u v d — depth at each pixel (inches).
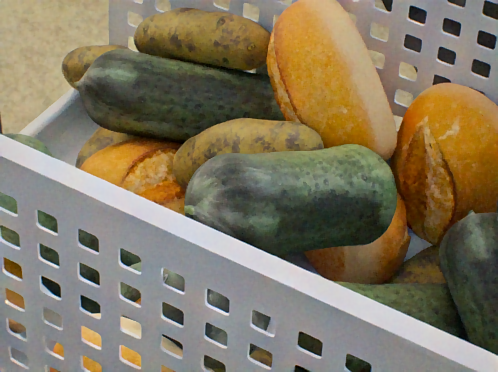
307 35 31.60
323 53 31.39
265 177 27.70
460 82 32.68
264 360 29.77
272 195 27.65
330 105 31.48
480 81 32.37
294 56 31.65
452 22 43.58
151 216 22.34
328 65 31.36
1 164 24.02
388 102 31.96
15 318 26.46
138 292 28.46
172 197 33.37
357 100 31.48
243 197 27.27
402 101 40.51
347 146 30.64
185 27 34.17
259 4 34.53
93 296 24.77
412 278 32.95
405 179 32.54
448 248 30.05
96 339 27.36
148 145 34.07
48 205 23.97
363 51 31.59
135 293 28.61
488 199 32.12
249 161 27.81
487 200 32.13
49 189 23.71
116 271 24.02
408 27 32.57
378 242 31.76
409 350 21.31
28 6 43.13
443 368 21.15
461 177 31.75
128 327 27.42
